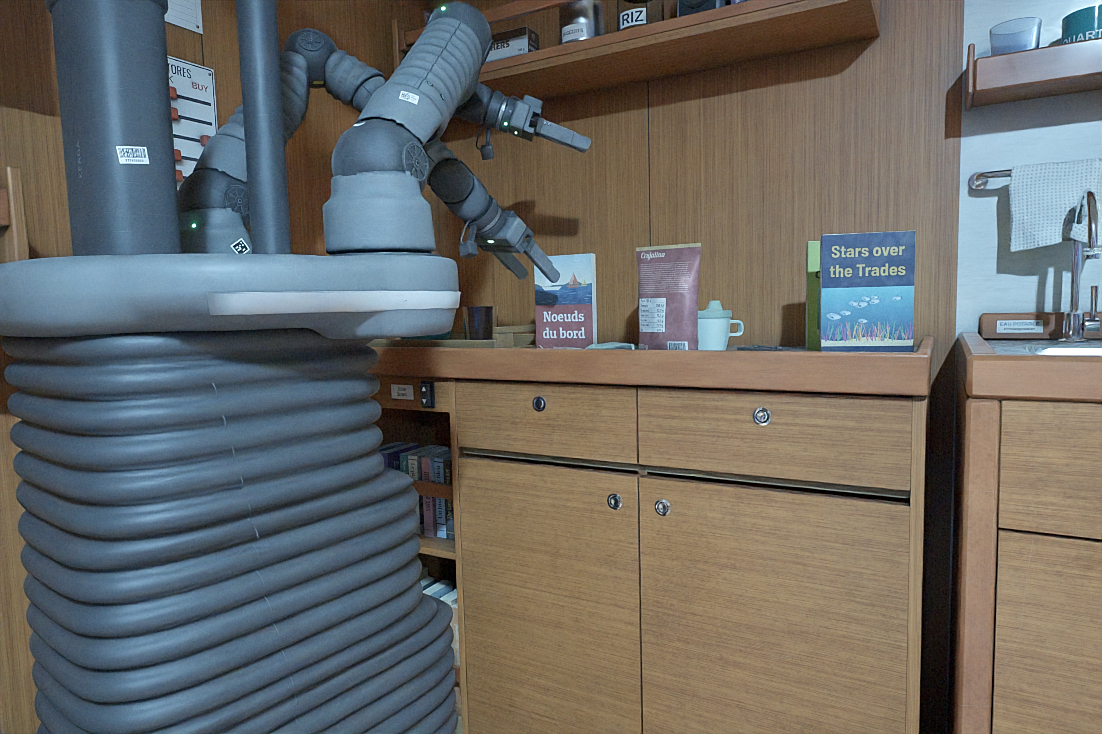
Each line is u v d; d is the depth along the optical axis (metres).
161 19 0.746
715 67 1.487
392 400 1.463
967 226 1.294
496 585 1.373
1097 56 1.075
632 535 1.216
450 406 1.388
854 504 1.031
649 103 1.572
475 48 0.946
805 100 1.411
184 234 0.994
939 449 1.350
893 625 1.020
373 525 0.883
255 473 0.731
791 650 1.097
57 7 0.730
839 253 1.079
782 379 1.046
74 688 0.693
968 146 1.282
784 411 1.068
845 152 1.383
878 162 1.356
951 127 1.291
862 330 1.081
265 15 0.873
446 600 1.527
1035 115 1.228
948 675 1.379
